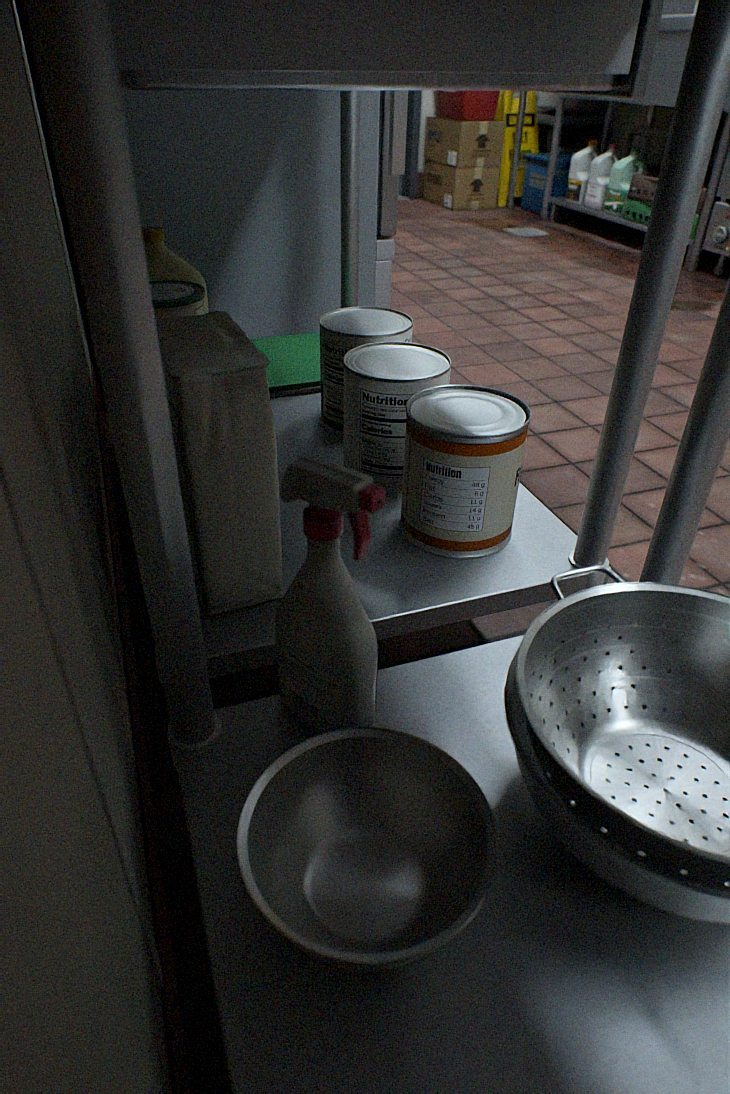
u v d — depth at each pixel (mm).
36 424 455
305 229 1689
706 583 1260
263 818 558
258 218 1641
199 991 702
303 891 555
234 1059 466
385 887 562
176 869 806
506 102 4212
